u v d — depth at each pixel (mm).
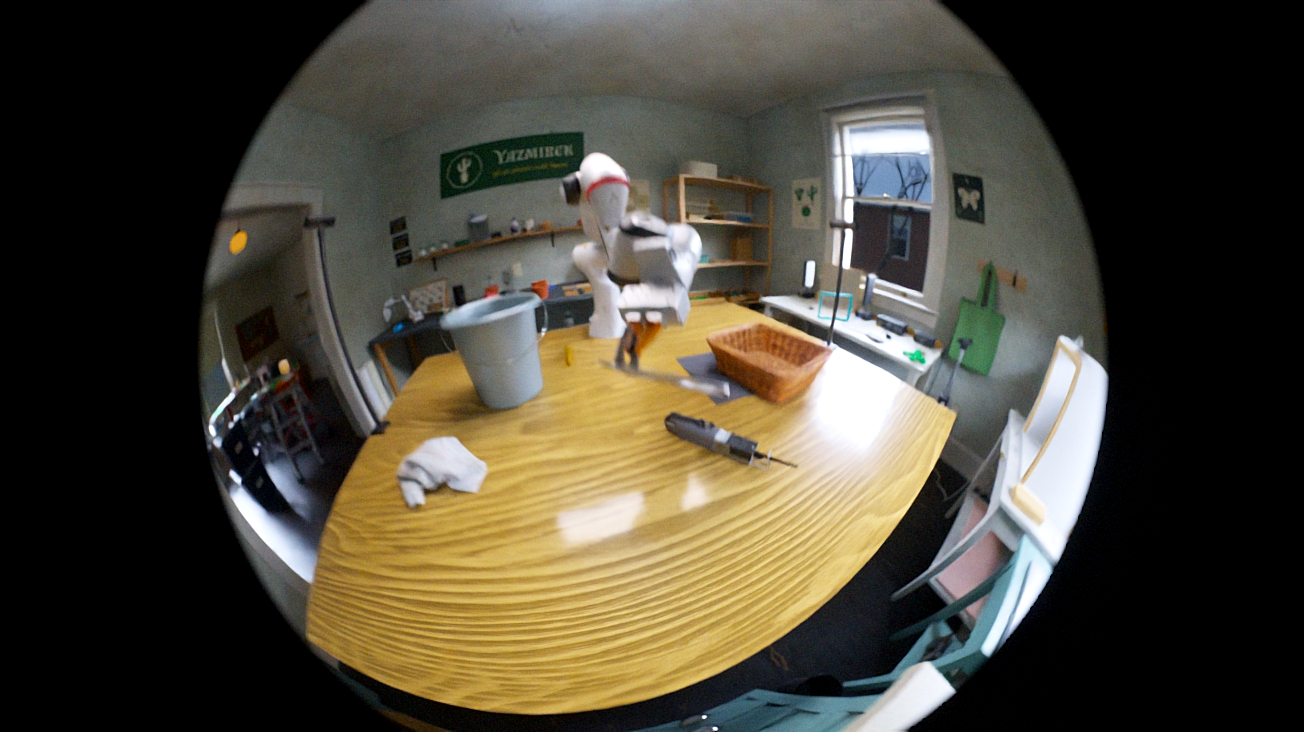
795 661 422
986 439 726
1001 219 441
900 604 439
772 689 332
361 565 166
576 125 1835
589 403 688
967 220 701
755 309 3136
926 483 966
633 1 553
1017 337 508
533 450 525
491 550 301
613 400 698
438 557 259
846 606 568
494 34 578
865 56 583
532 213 2069
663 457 509
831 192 1692
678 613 234
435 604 181
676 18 721
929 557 559
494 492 412
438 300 1885
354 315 1210
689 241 492
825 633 492
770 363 814
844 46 589
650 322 413
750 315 1319
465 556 278
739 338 865
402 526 286
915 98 572
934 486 918
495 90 1243
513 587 251
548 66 1131
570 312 2572
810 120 1545
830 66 884
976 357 807
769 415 604
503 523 353
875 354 1697
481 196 1823
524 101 1546
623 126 1973
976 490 696
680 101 1982
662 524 371
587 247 973
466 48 595
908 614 367
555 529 357
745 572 280
